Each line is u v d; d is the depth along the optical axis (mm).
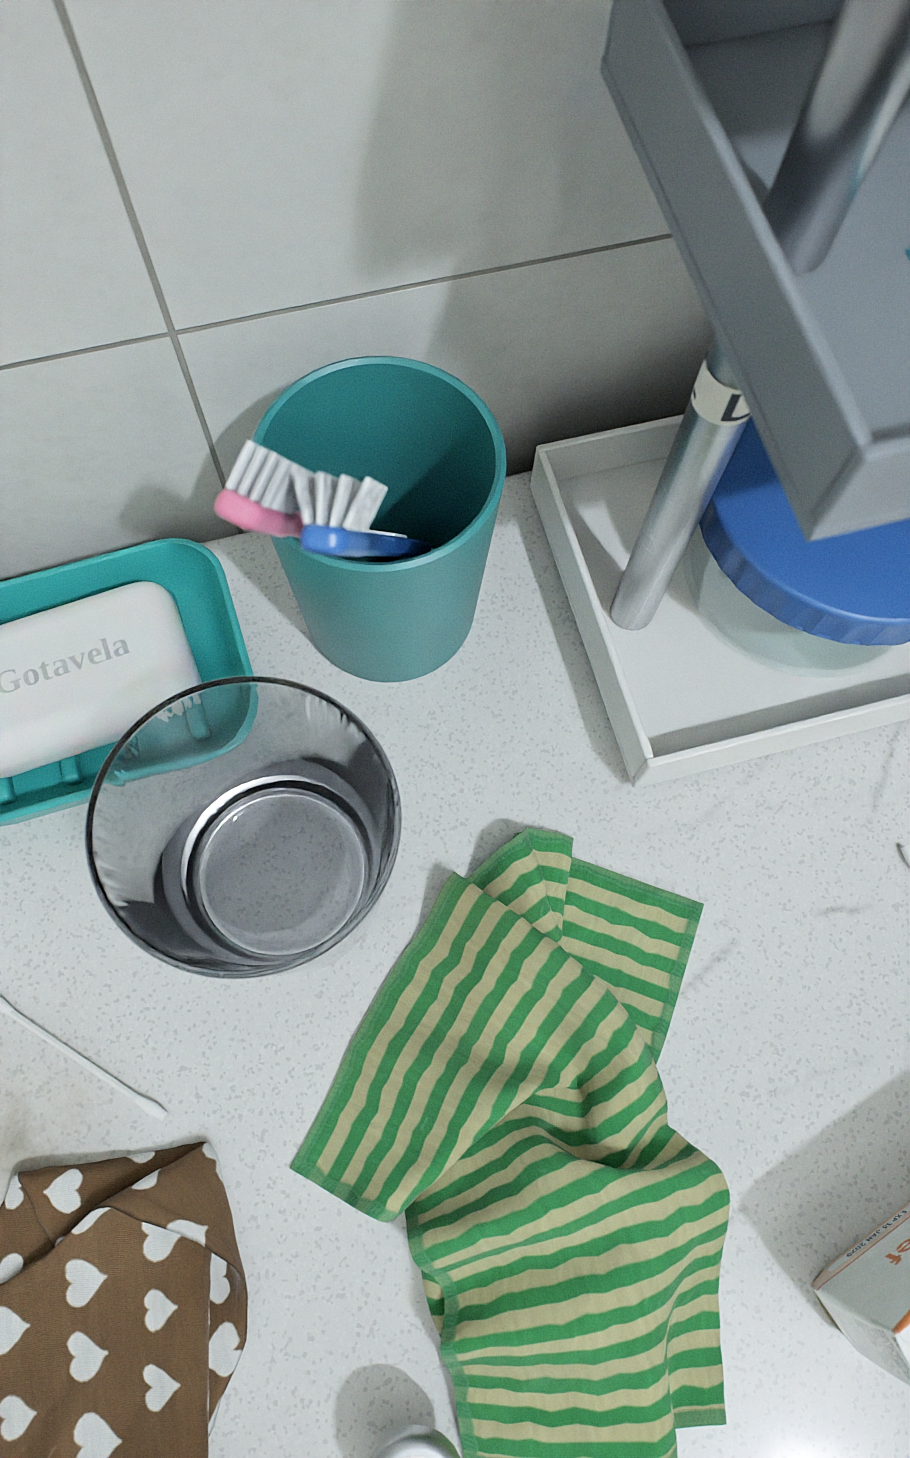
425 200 287
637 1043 318
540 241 313
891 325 206
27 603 373
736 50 231
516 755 371
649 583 338
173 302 298
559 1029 328
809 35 233
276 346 327
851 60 166
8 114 234
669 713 365
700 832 363
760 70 229
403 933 349
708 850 360
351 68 245
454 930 341
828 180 186
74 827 360
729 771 370
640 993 341
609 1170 293
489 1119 311
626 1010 339
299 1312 310
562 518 364
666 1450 285
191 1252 306
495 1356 286
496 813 364
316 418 320
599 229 315
